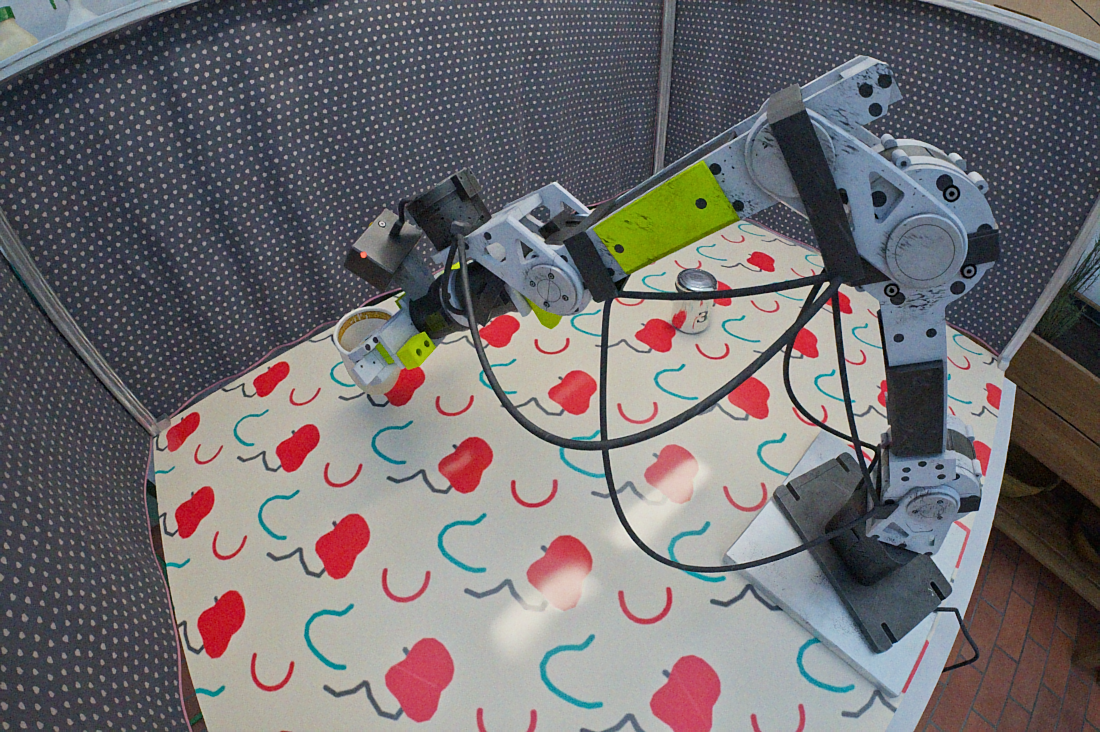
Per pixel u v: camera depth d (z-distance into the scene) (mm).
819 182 177
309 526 448
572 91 782
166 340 524
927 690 283
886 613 327
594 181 963
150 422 525
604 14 707
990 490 427
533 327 686
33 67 229
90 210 364
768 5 628
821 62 624
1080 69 297
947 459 236
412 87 583
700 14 740
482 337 673
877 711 280
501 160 771
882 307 209
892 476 270
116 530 348
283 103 473
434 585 405
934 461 243
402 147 629
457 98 636
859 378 583
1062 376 629
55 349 358
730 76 785
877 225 178
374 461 514
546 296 315
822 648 334
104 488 369
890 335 216
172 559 402
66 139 300
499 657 354
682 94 895
